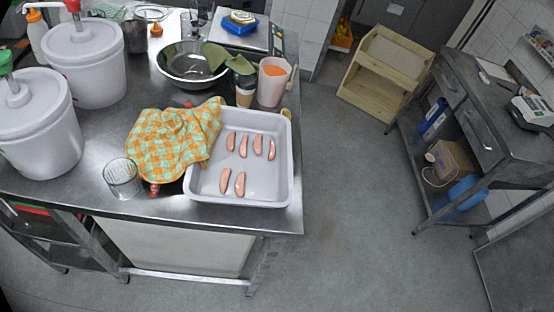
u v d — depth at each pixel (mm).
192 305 1285
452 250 1849
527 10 1696
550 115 1272
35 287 1117
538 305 1291
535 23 1632
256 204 640
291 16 2173
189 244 941
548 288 1261
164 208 646
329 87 2693
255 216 691
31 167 551
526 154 1206
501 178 1310
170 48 915
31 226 832
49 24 2062
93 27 712
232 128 849
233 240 902
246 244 932
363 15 3074
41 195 580
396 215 1923
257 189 738
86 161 665
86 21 721
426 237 1867
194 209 663
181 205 661
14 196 563
